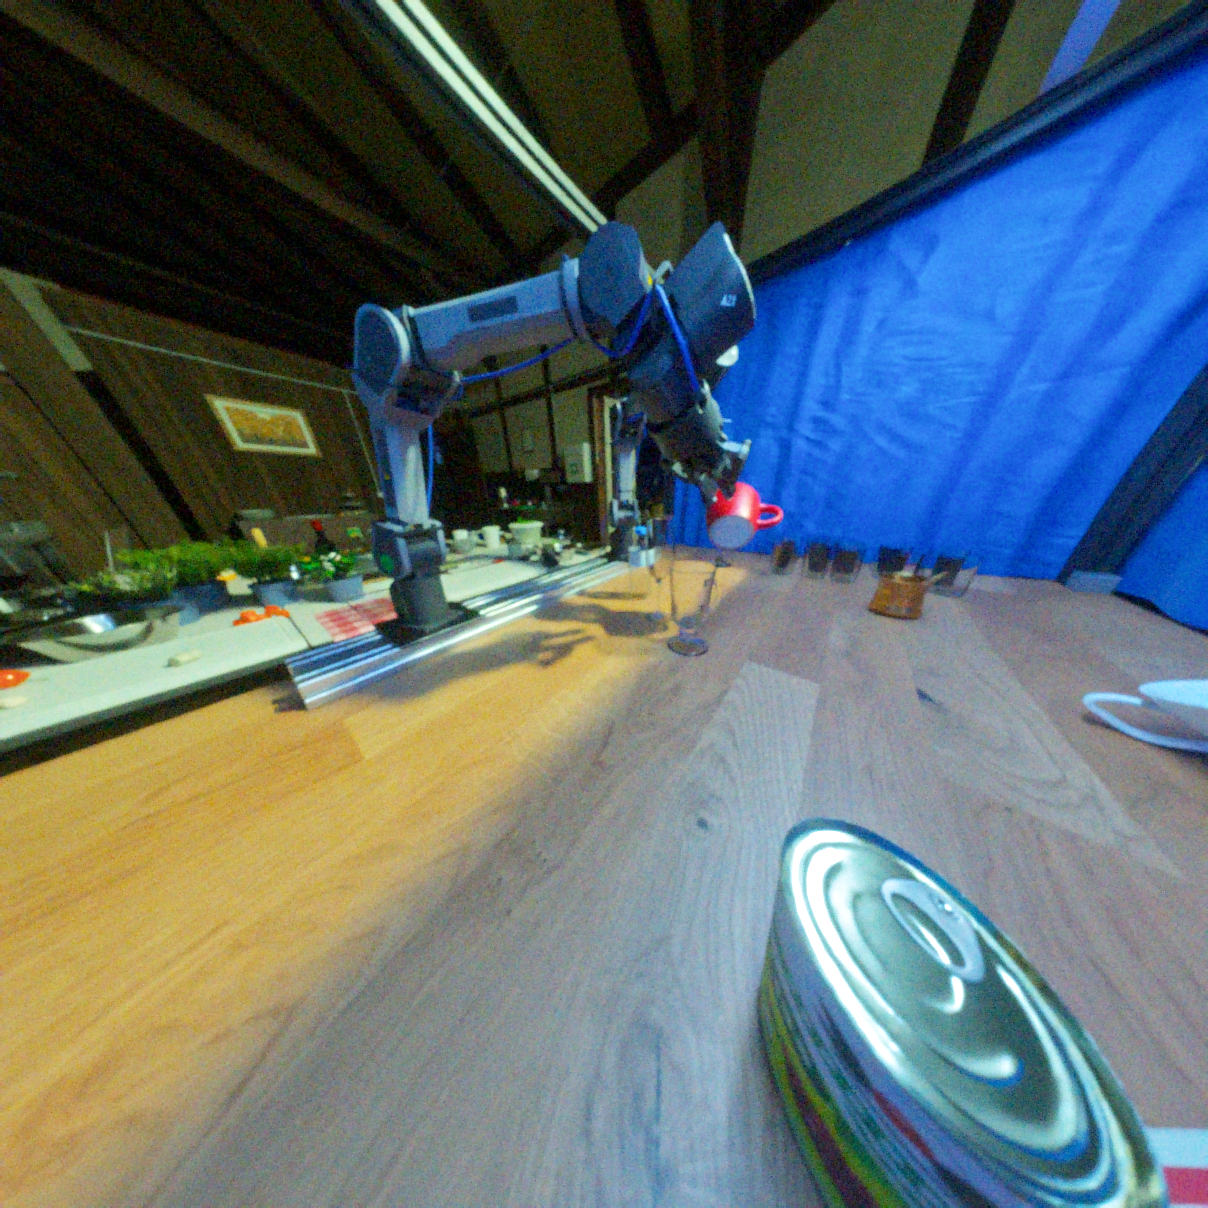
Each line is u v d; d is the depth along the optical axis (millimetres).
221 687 900
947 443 787
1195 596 565
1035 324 696
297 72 2878
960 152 671
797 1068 138
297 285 4931
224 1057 179
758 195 2279
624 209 2829
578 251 3194
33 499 2294
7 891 262
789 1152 148
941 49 1796
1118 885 233
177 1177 158
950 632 540
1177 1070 176
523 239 3465
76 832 294
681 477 445
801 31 2039
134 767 349
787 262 841
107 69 2312
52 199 4478
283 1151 157
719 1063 163
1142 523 660
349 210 3047
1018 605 638
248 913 226
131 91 2360
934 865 233
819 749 319
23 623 1017
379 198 3395
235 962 207
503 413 4663
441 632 501
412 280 4364
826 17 1982
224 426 3515
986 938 127
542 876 226
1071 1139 98
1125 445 681
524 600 638
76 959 222
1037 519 747
